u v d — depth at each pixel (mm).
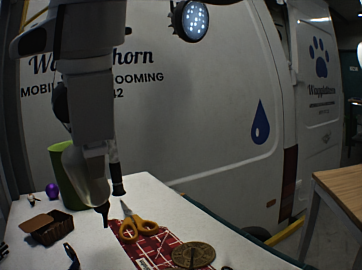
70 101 216
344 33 4696
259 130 1313
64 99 230
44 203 547
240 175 1268
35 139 786
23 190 593
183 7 765
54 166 497
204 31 886
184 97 1064
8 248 312
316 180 580
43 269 284
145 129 994
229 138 1213
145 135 998
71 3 170
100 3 181
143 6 969
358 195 411
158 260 340
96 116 238
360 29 4148
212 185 1184
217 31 1153
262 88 1294
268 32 1323
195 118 1102
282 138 1409
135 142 981
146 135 1000
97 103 233
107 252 362
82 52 207
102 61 224
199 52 1101
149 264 331
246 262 314
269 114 1340
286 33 4488
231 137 1218
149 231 408
